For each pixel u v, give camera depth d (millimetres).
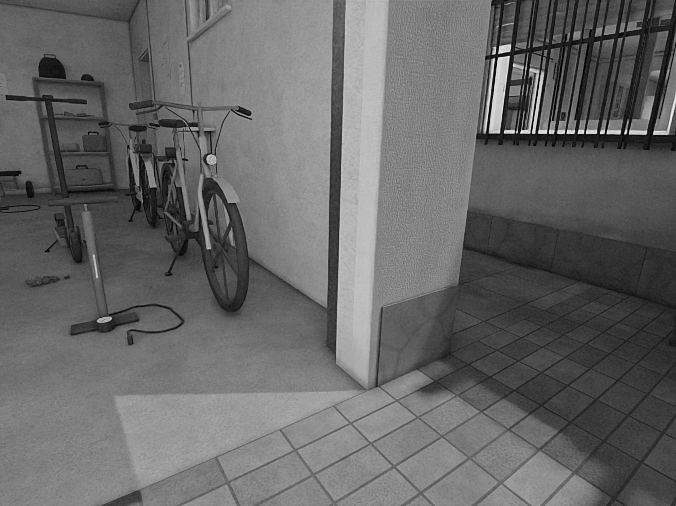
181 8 3383
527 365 1499
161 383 1333
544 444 1094
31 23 5207
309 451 1056
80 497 889
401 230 1224
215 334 1685
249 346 1595
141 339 1623
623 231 2230
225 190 1638
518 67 5877
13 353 1479
